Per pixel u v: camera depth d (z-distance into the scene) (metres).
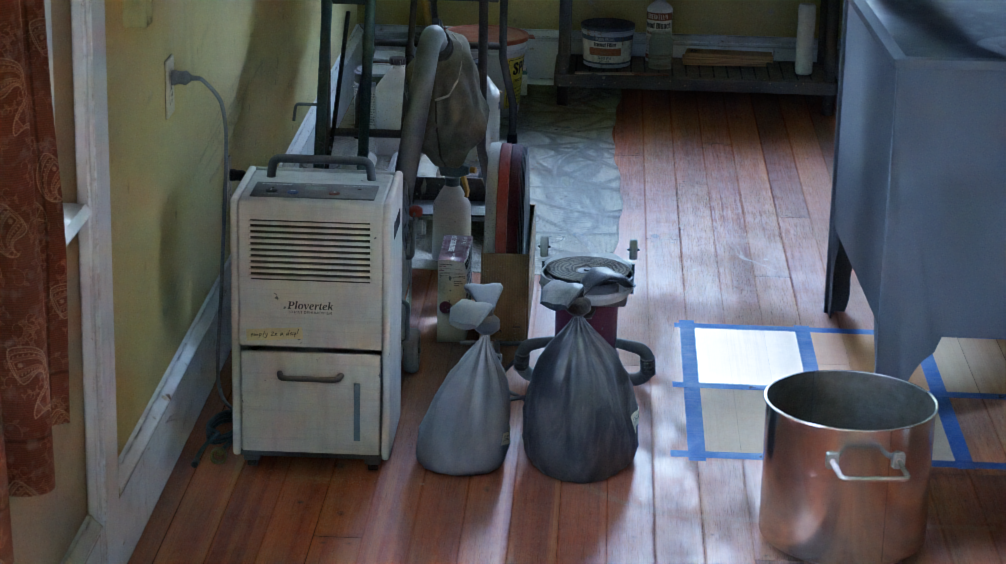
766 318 5.646
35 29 3.010
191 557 4.268
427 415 4.675
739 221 6.441
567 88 7.664
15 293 2.882
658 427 4.941
